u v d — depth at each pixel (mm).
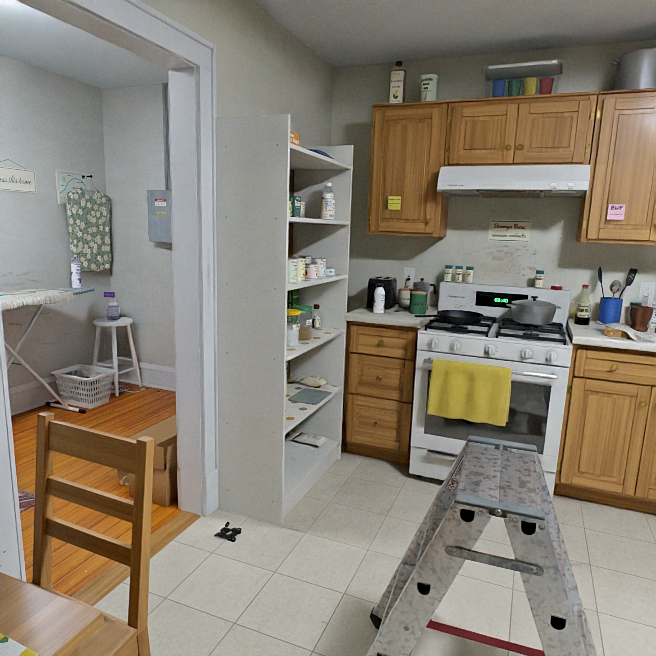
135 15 1751
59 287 3950
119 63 3449
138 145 4076
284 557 2195
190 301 2295
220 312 2363
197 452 2425
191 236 2235
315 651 1711
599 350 2528
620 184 2623
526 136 2748
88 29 1720
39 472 1324
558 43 2828
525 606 1951
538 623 1198
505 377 2534
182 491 2502
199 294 2276
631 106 2548
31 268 3713
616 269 2964
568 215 3011
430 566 1265
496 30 2679
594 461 2620
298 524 2444
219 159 2233
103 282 4351
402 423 2981
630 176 2601
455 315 2912
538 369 2538
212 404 2437
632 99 2542
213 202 2272
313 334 2816
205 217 2236
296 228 2999
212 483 2489
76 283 3776
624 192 2622
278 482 2399
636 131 2559
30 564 2093
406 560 1719
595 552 2301
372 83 3310
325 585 2031
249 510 2492
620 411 2536
